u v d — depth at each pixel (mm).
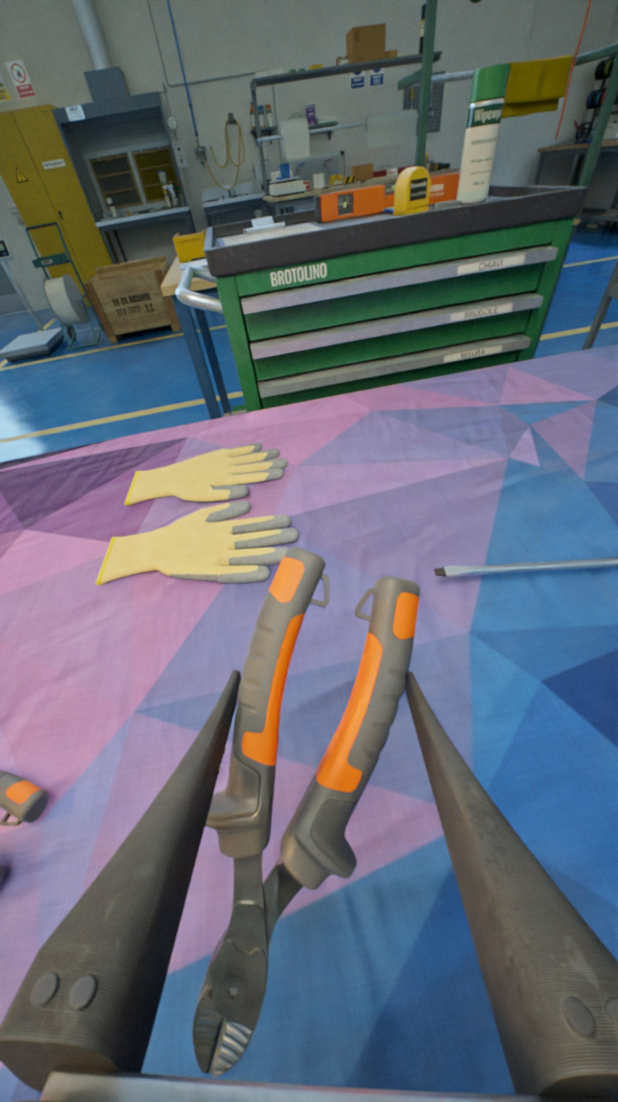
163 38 4111
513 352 824
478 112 710
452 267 661
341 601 362
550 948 70
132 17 3973
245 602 375
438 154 5217
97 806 264
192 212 5217
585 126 5005
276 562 401
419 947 198
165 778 271
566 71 1473
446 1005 183
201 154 4792
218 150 4826
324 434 588
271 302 652
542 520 405
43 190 4490
